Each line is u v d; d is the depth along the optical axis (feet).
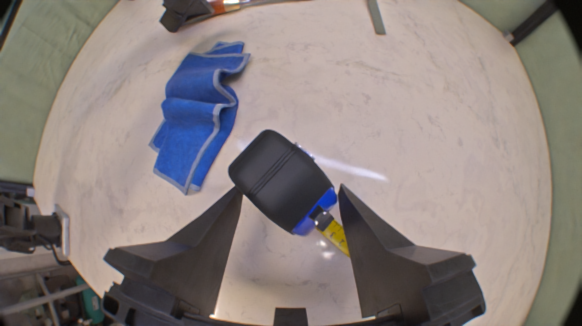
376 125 0.492
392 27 0.558
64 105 0.723
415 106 0.492
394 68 0.520
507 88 0.469
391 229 0.222
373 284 0.209
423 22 0.562
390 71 0.519
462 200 0.428
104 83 0.655
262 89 0.536
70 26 0.604
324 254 0.447
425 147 0.469
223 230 0.276
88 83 0.696
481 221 0.403
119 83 0.629
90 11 0.733
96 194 0.537
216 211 0.267
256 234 0.469
